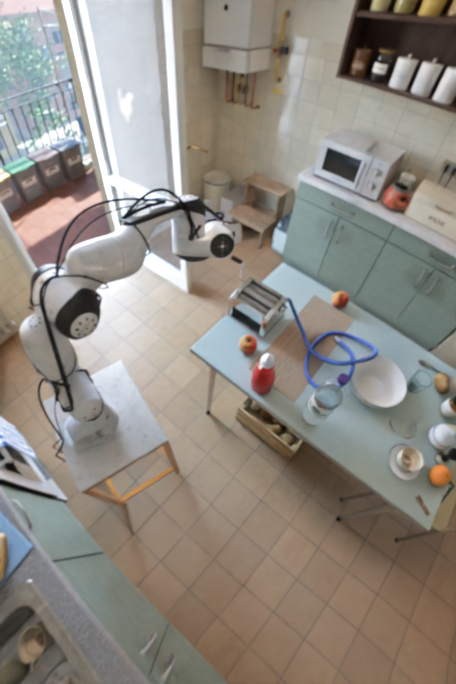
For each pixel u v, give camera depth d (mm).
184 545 1497
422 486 945
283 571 1416
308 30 1632
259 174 2643
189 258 872
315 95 1893
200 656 1104
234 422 1886
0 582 709
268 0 1567
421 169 1747
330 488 1651
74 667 614
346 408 1120
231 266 2663
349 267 2159
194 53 1966
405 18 1182
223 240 823
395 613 1272
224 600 1344
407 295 1953
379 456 1014
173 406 1946
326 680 1141
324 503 1606
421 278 1805
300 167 2363
